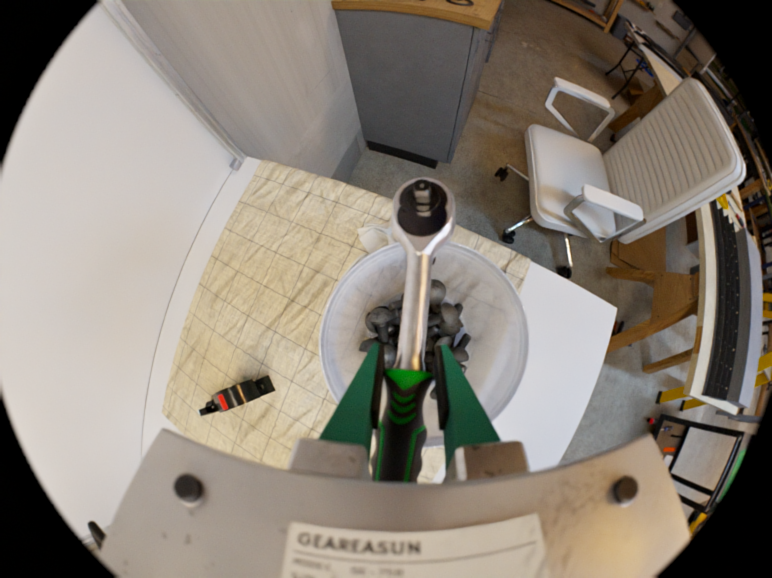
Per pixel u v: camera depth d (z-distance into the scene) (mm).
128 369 355
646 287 1163
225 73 408
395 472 81
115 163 224
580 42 1619
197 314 438
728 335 362
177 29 223
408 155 1340
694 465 768
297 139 813
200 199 441
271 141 696
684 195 452
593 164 888
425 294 111
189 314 439
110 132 189
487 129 1404
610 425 1043
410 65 749
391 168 1388
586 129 1380
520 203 1308
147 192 310
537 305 402
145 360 405
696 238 1047
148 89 211
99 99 140
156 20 168
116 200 253
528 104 1433
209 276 449
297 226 452
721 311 377
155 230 358
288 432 391
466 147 1387
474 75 821
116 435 310
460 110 887
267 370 411
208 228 469
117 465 295
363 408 74
